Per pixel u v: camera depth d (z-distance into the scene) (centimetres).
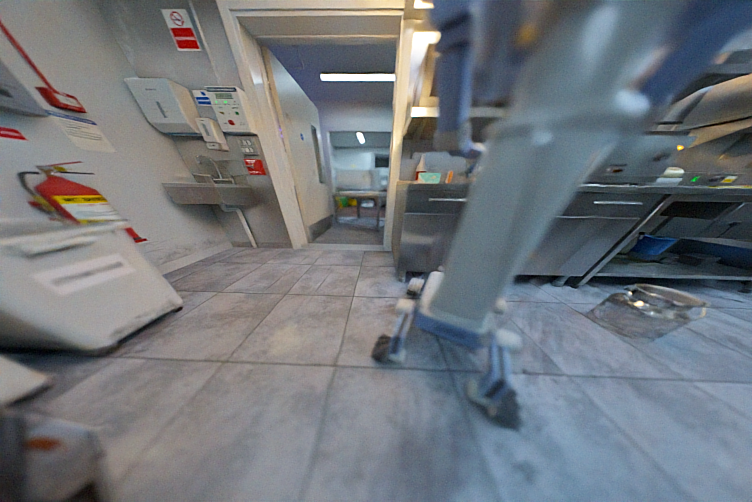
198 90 110.6
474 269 39.3
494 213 31.8
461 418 49.0
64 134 84.0
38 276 48.0
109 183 98.6
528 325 83.4
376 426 47.0
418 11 86.4
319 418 48.4
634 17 18.0
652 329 71.4
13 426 29.5
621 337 77.3
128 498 35.6
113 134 99.3
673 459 42.1
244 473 38.9
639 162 71.7
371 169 581.1
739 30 17.5
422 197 82.9
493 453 42.5
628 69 19.8
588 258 100.7
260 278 122.0
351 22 94.9
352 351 68.5
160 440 43.8
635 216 84.9
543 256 101.0
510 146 26.5
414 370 61.7
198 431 45.5
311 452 42.2
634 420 49.2
